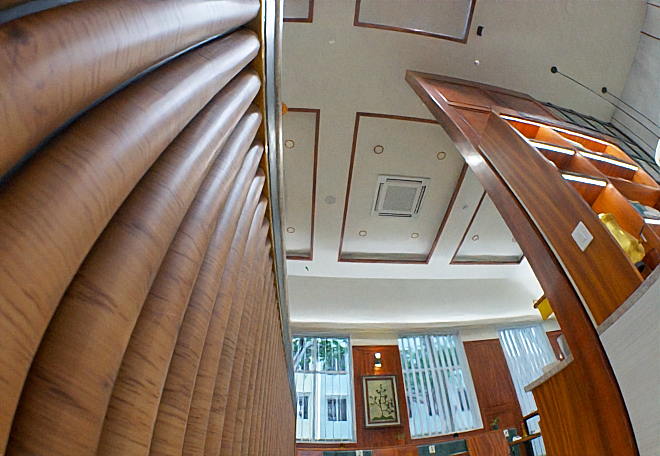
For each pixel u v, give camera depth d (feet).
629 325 2.086
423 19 9.760
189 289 0.577
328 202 15.032
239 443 0.935
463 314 17.457
